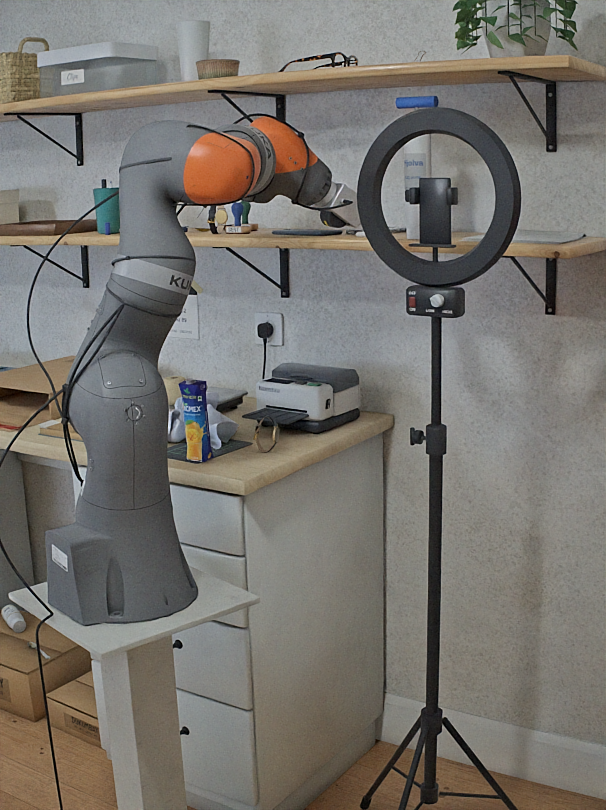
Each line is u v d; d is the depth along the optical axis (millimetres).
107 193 2464
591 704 2310
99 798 2383
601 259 2092
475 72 1884
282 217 2491
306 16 2337
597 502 2207
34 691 2725
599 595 2247
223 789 2177
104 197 2467
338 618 2353
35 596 1712
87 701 2665
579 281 2128
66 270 2809
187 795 2349
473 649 2453
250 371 2639
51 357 3028
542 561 2308
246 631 2047
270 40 2403
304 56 2364
